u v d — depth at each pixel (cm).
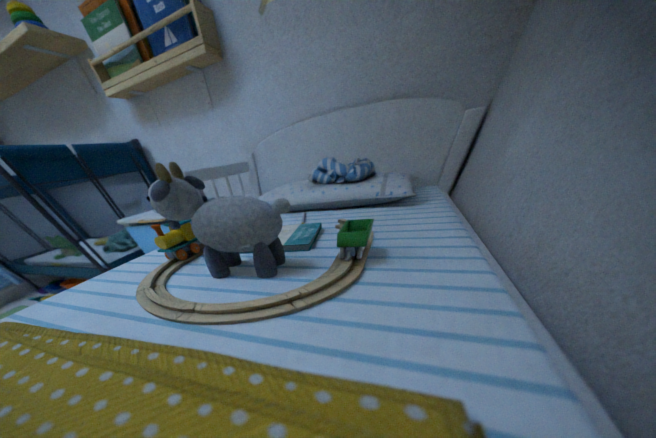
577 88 28.1
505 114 47.6
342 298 25.4
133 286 37.9
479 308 20.6
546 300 24.7
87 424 14.4
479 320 19.3
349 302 24.5
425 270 27.8
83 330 28.1
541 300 25.4
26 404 16.7
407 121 63.4
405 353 17.6
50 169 74.7
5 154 64.7
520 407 13.1
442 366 16.1
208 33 61.7
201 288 33.2
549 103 33.1
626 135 20.3
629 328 16.5
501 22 49.1
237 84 72.1
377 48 57.4
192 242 45.0
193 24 62.0
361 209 59.0
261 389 15.0
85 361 19.6
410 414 12.3
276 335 21.7
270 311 24.1
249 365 17.0
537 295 26.1
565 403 12.9
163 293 32.0
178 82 76.8
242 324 24.1
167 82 77.2
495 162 46.6
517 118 41.8
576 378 16.2
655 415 14.0
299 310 24.4
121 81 75.2
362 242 28.5
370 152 71.8
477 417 13.0
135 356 19.9
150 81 74.1
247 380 15.9
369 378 16.2
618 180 20.0
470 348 17.1
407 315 21.3
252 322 24.1
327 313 23.4
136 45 68.9
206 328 24.5
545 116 33.3
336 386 14.4
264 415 13.0
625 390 15.8
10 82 89.8
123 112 90.8
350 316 22.5
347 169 56.8
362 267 29.5
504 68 53.6
